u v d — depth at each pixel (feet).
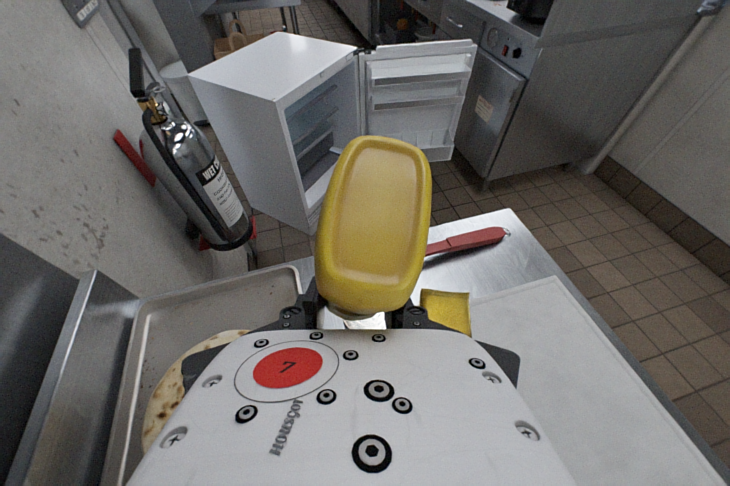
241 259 4.419
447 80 4.653
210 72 4.061
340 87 5.056
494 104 4.887
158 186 2.474
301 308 0.471
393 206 0.346
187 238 2.779
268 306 1.586
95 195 1.716
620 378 1.323
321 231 0.328
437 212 5.974
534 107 4.671
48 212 1.384
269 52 4.457
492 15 4.440
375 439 0.199
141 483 0.182
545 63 4.103
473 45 4.637
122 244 1.846
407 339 0.340
